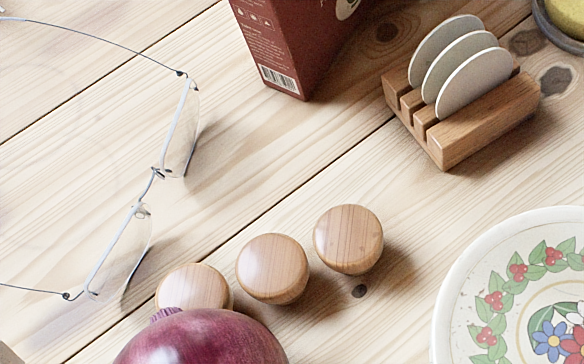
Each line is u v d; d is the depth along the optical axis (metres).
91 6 0.397
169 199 0.360
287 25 0.327
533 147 0.372
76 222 0.356
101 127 0.373
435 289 0.347
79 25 0.393
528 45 0.391
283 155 0.369
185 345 0.259
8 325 0.339
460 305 0.218
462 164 0.368
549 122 0.376
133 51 0.350
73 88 0.380
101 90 0.380
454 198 0.362
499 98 0.353
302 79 0.362
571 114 0.378
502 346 0.214
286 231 0.356
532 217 0.227
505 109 0.351
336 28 0.372
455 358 0.213
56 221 0.356
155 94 0.379
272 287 0.318
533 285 0.220
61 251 0.351
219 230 0.355
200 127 0.374
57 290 0.345
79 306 0.342
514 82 0.356
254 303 0.344
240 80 0.383
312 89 0.377
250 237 0.354
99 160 0.367
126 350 0.266
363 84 0.383
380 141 0.372
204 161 0.367
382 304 0.344
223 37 0.391
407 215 0.359
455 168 0.368
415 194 0.363
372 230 0.327
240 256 0.322
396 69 0.357
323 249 0.324
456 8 0.399
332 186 0.364
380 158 0.369
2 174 0.364
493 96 0.353
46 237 0.353
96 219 0.357
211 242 0.353
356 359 0.336
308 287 0.347
